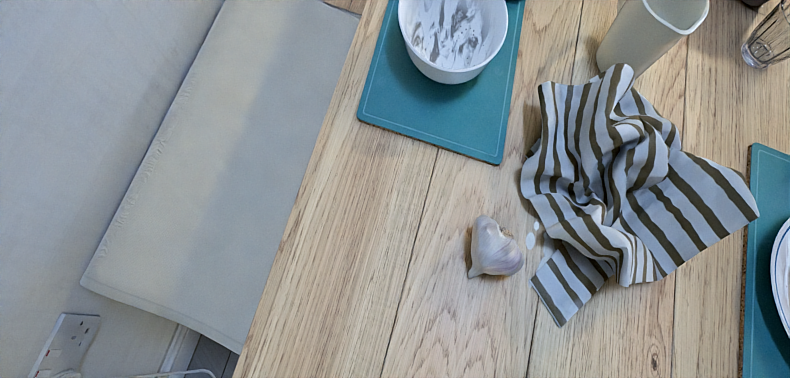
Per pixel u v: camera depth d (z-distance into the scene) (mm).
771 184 471
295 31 837
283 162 737
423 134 479
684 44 536
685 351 418
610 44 484
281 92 786
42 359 637
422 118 486
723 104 509
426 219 454
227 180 718
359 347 411
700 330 425
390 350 411
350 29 858
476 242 406
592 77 517
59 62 551
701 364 415
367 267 436
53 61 543
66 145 591
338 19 866
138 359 887
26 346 612
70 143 596
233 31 766
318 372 403
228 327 621
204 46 765
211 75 732
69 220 627
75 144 605
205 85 724
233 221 700
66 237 630
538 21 542
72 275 659
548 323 423
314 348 410
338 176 467
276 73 793
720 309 432
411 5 488
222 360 1097
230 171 723
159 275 646
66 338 671
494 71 509
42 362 638
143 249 639
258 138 750
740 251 452
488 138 480
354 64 514
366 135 484
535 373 408
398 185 466
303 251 440
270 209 696
